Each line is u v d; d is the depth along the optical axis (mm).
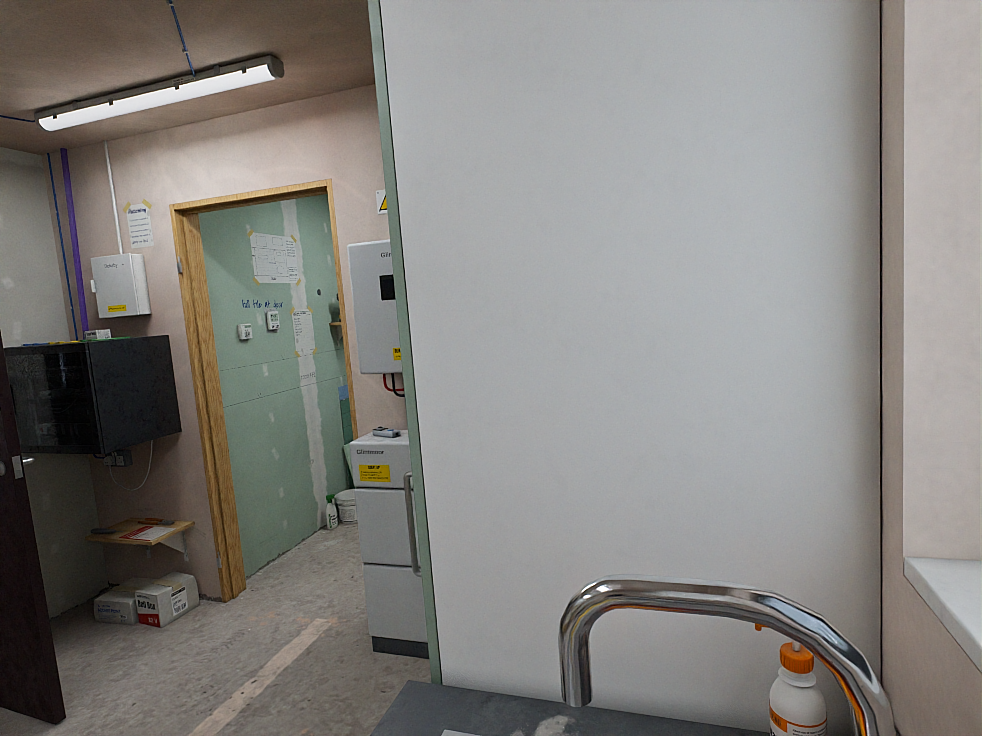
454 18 716
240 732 2050
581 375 725
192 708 2198
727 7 625
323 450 3995
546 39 686
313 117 2494
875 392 629
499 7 698
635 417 711
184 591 2916
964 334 547
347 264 2536
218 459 2975
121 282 2836
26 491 2083
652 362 697
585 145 688
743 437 676
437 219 757
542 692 798
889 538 624
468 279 754
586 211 697
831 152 613
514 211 724
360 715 2090
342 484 4200
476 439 780
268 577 3263
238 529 3105
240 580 3104
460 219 747
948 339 551
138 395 2717
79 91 2243
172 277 2839
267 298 3509
